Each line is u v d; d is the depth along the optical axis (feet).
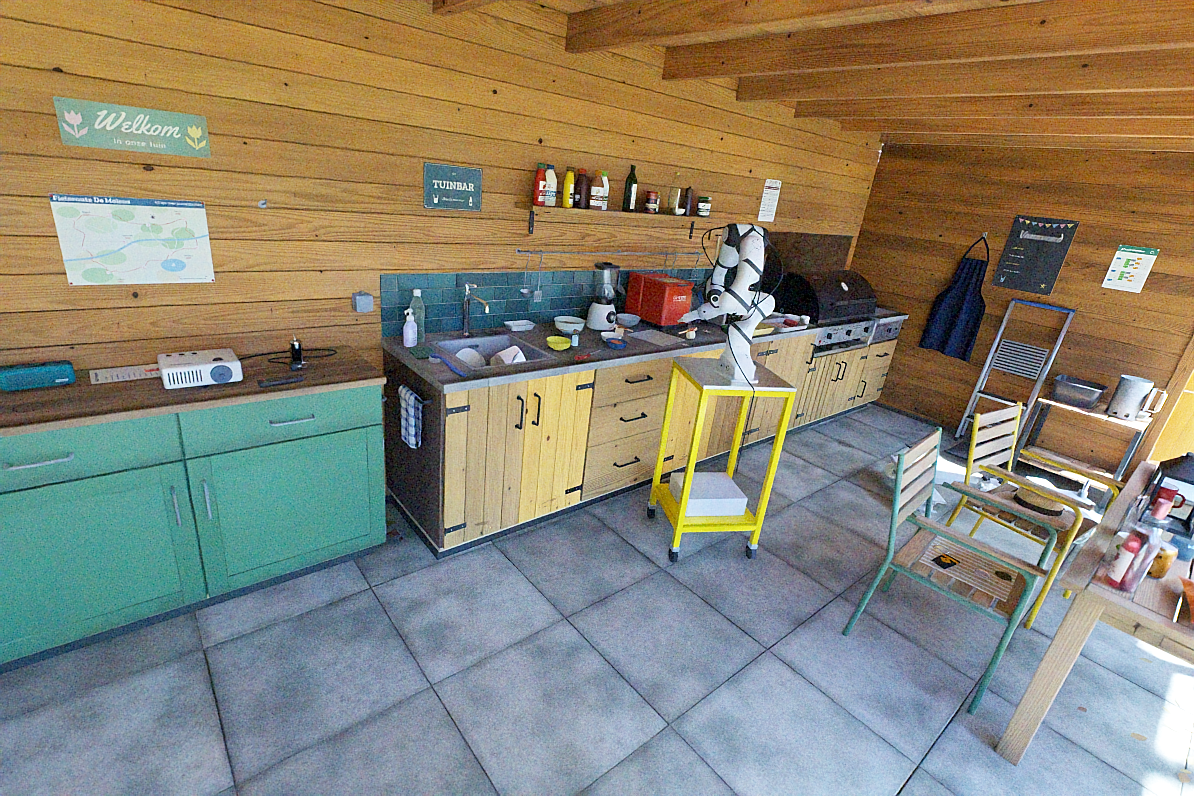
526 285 10.144
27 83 5.583
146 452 6.021
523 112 9.001
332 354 7.962
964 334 15.445
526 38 8.619
